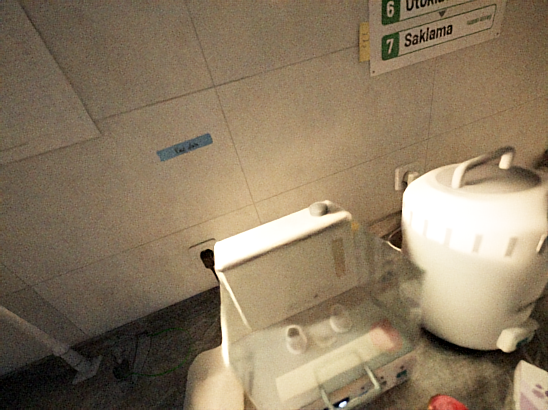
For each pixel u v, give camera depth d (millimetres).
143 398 494
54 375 606
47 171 425
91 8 351
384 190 690
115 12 361
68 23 351
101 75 388
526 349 393
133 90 410
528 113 726
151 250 554
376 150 618
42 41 348
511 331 356
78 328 588
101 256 524
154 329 638
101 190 465
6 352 559
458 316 378
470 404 352
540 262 282
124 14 365
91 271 533
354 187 651
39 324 552
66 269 514
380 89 546
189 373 488
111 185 466
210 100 452
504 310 338
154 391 501
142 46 388
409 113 598
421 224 355
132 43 382
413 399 375
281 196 594
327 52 476
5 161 397
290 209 620
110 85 397
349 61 497
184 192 516
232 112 473
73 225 478
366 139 594
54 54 361
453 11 512
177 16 384
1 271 476
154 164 473
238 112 476
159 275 590
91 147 428
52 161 420
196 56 415
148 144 454
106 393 527
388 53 511
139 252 547
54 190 441
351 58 495
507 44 594
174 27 389
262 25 424
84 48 368
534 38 610
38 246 476
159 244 553
